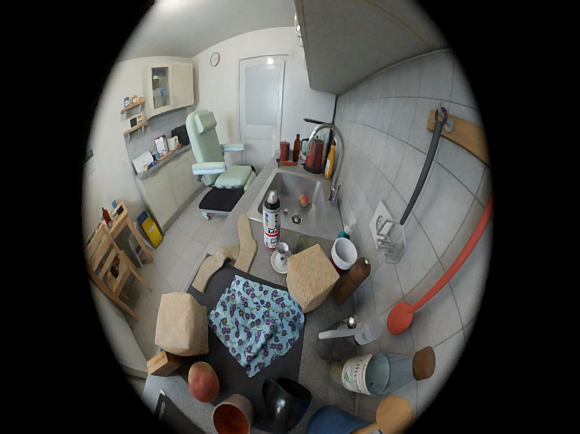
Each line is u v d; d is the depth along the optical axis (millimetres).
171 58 833
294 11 691
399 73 158
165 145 1274
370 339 108
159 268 980
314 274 290
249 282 354
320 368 201
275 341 247
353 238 451
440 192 93
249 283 352
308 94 1035
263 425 94
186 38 660
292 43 1142
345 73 420
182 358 147
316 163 942
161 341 103
